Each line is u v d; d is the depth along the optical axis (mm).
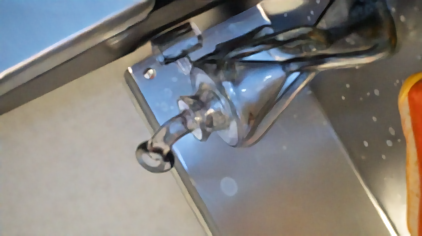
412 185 526
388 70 553
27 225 616
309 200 638
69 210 624
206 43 651
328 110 649
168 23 618
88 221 625
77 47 558
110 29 560
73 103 643
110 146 640
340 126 644
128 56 659
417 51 516
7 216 615
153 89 635
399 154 588
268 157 639
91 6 555
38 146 631
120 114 647
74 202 626
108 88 650
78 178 631
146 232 631
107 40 576
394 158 596
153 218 634
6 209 616
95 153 637
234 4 684
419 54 516
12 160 625
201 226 638
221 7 682
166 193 640
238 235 622
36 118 635
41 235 617
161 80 638
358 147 634
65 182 628
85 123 641
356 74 590
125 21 561
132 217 631
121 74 654
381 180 626
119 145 642
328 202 640
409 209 535
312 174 643
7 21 552
